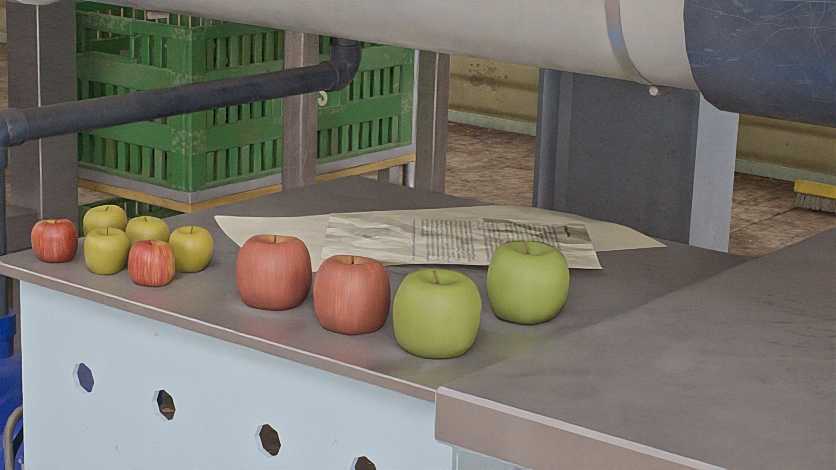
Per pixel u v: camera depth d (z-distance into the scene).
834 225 4.311
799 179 4.784
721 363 1.362
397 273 1.669
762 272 1.631
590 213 3.863
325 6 1.423
